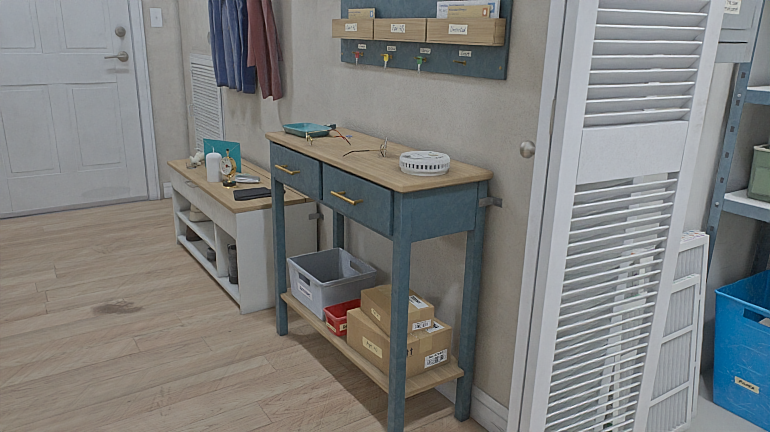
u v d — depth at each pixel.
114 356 2.148
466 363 1.761
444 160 1.528
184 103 4.016
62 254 3.080
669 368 1.714
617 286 1.352
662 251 1.239
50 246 3.187
